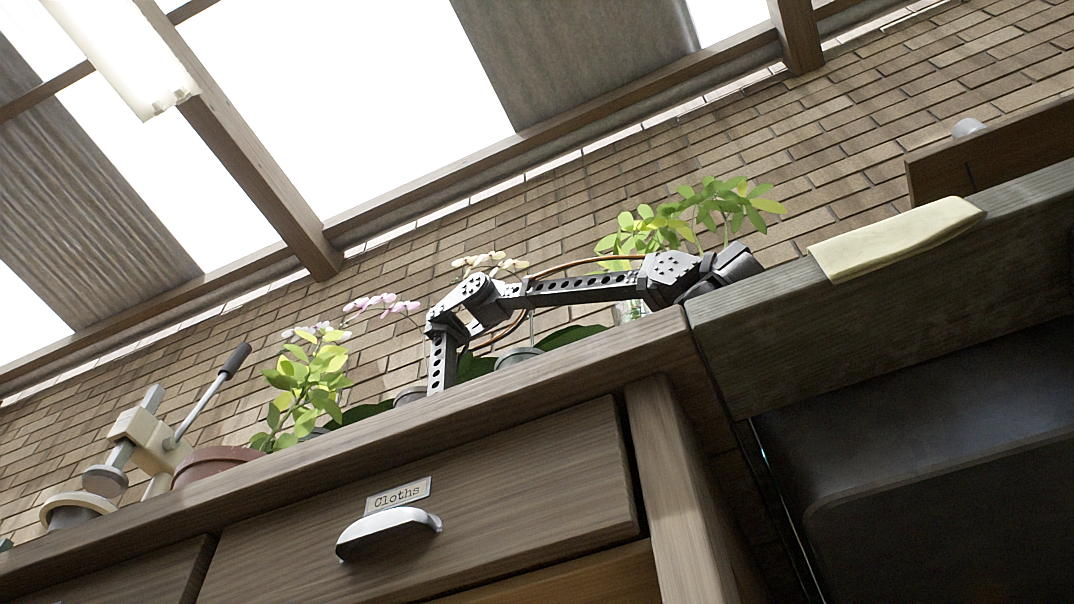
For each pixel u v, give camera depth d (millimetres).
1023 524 556
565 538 492
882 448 544
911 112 1736
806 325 547
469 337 1272
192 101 2109
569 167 2331
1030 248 509
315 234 2441
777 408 609
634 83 2254
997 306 540
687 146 2101
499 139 2398
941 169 1216
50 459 2403
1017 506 542
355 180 2480
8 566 725
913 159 1209
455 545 530
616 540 492
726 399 593
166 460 1092
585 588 501
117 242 2620
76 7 1866
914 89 1804
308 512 633
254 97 2333
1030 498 536
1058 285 530
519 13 2190
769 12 2116
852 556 576
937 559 582
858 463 544
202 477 842
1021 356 546
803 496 553
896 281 524
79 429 2479
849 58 2061
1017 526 557
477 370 1406
